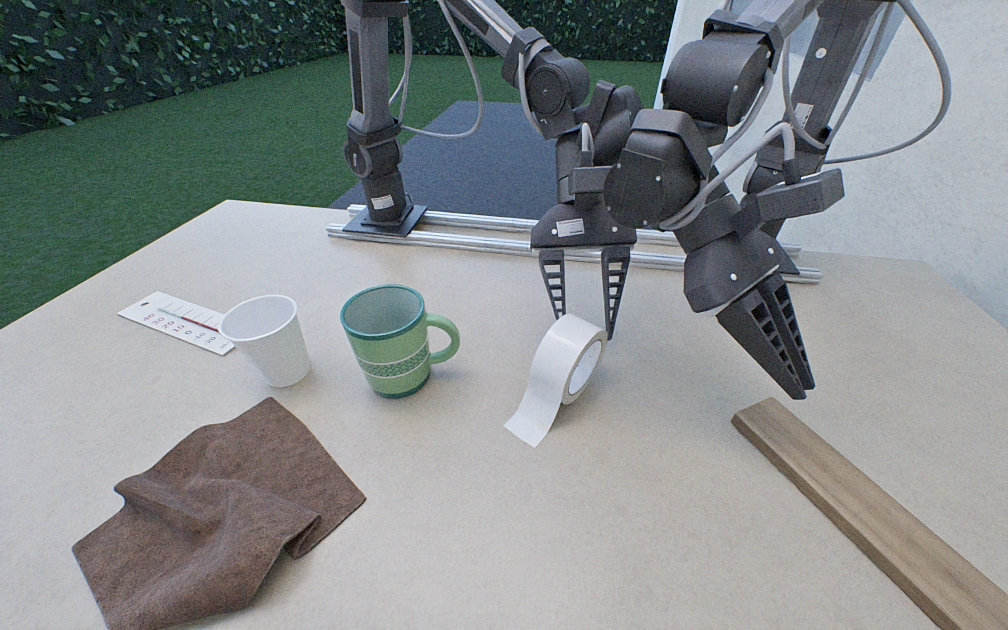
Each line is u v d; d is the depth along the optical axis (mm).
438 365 504
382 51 570
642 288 636
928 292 632
